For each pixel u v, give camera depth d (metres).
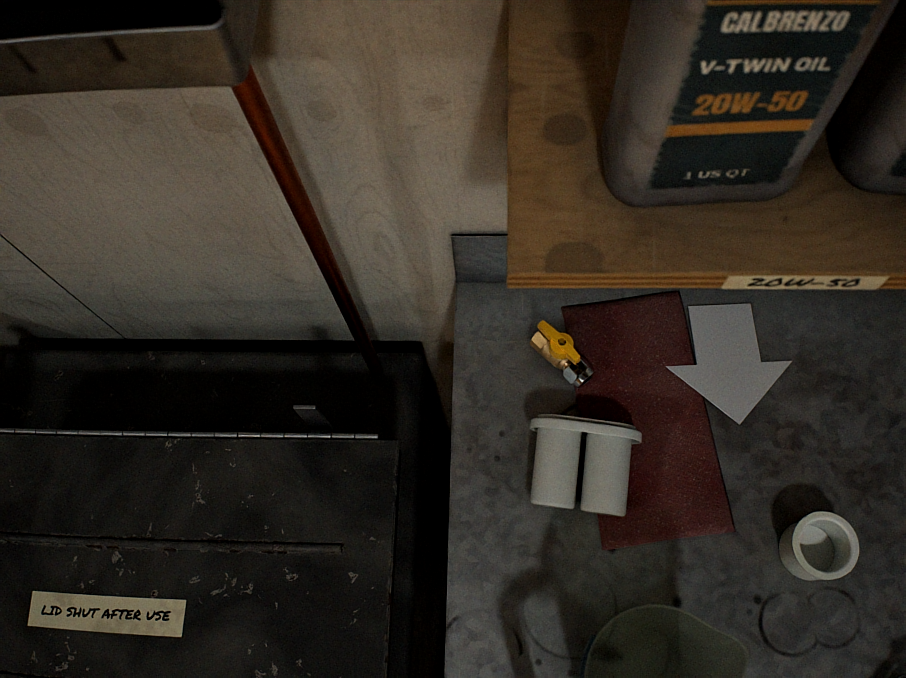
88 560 0.806
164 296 0.982
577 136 0.450
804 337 0.852
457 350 0.871
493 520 0.802
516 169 0.444
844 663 0.732
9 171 0.717
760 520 0.786
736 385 0.835
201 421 1.028
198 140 0.666
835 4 0.288
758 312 0.866
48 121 0.644
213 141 0.667
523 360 0.862
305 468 0.827
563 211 0.433
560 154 0.446
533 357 0.863
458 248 0.822
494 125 0.634
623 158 0.397
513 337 0.873
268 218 0.788
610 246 0.423
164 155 0.689
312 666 0.757
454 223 0.785
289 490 0.820
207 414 1.031
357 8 0.520
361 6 0.518
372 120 0.632
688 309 0.869
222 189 0.739
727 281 0.420
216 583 0.790
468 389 0.854
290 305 0.997
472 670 0.752
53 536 0.815
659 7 0.303
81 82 0.408
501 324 0.879
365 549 0.793
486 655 0.756
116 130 0.656
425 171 0.699
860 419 0.816
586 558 0.783
